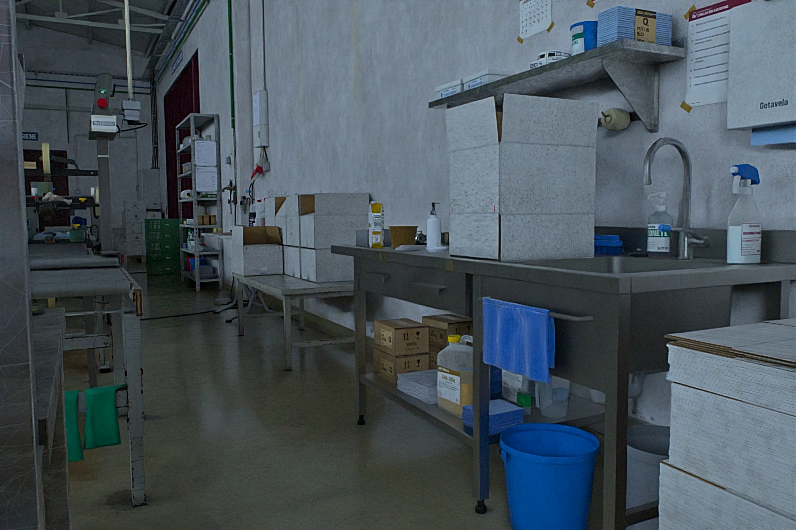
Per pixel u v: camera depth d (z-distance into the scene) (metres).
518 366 1.708
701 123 1.996
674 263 1.917
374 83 4.143
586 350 1.544
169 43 11.544
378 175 4.150
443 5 3.339
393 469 2.362
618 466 1.474
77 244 4.583
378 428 2.814
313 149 5.261
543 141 1.978
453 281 2.098
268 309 5.783
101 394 1.993
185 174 8.318
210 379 3.679
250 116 7.008
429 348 2.892
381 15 4.007
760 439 1.056
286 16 5.758
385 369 2.725
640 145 2.216
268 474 2.326
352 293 4.026
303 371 3.848
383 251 2.484
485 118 1.943
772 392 1.032
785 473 1.020
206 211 8.944
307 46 5.283
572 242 2.061
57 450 0.983
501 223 1.925
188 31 9.641
